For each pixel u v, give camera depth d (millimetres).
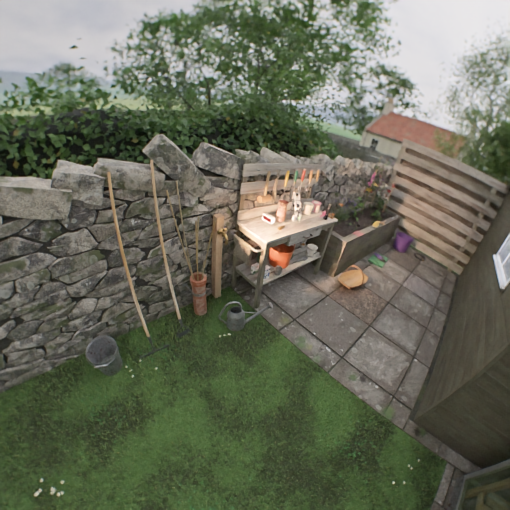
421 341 2451
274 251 2316
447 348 2156
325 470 1227
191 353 1715
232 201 1891
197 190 1549
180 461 1052
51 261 944
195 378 1560
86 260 1134
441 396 1473
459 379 1379
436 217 4101
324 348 2105
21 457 650
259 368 1785
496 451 1158
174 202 1478
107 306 1404
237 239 1960
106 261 1259
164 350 1661
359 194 3805
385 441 1454
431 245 4455
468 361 1432
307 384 1764
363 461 1309
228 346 1877
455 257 4088
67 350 1240
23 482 577
